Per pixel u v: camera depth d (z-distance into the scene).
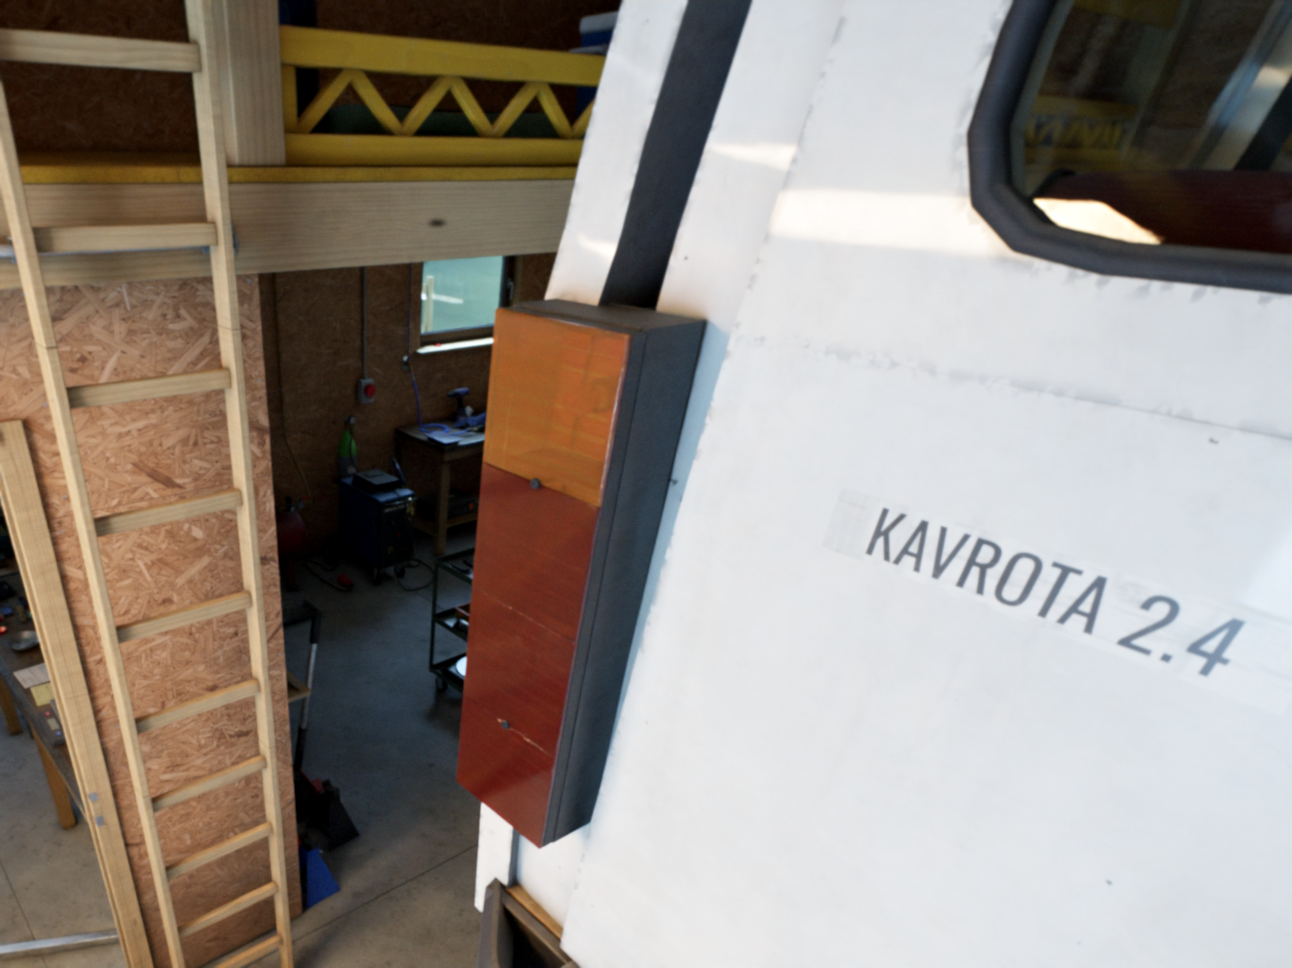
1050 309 0.353
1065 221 0.495
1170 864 0.372
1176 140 3.985
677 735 0.601
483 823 0.905
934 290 0.387
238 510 2.036
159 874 2.407
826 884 0.530
